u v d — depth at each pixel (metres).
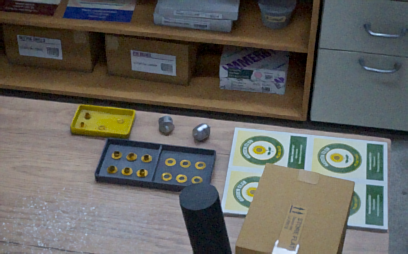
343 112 2.852
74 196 1.544
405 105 2.792
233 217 1.512
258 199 1.273
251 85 2.957
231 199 1.533
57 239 1.472
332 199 1.274
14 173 1.583
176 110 3.039
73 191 1.553
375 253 1.457
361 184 1.562
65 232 1.483
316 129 2.977
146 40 2.899
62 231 1.485
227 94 2.969
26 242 1.466
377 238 1.480
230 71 2.929
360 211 1.515
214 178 1.580
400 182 2.799
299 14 2.845
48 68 3.061
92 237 1.476
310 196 1.278
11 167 1.594
